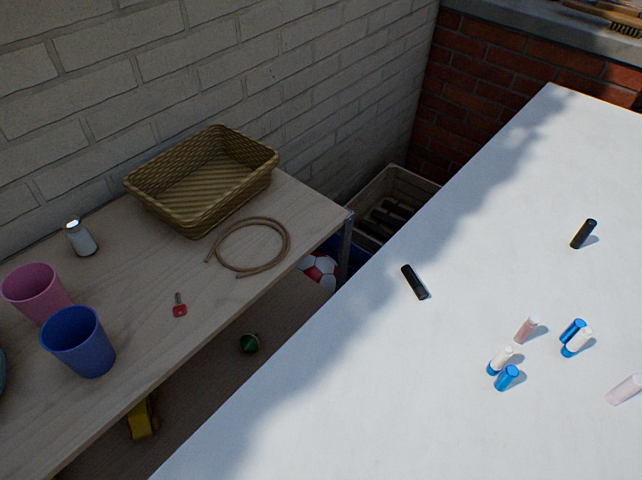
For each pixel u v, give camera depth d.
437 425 0.573
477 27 1.572
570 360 0.642
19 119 0.705
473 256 0.773
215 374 1.015
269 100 1.153
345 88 1.411
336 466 0.536
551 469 0.541
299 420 0.572
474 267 0.756
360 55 1.381
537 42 1.470
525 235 0.812
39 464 0.572
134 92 0.839
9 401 0.626
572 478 0.535
